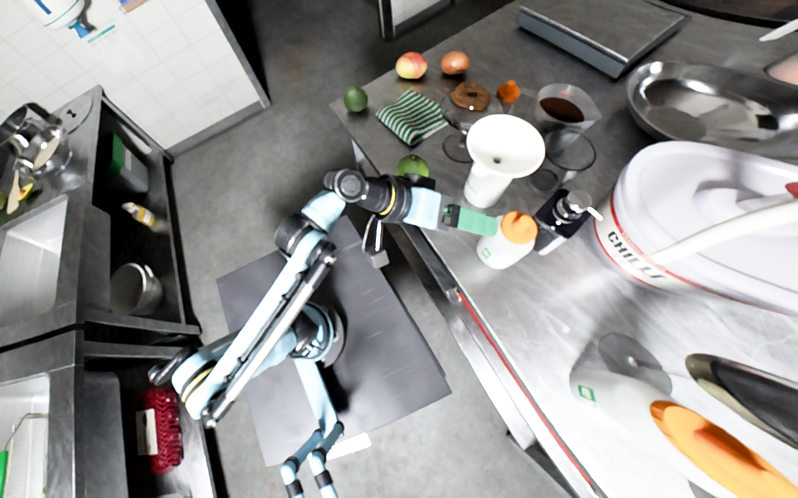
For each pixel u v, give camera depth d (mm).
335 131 1860
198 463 928
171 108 2006
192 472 913
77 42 1547
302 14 2785
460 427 825
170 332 1226
